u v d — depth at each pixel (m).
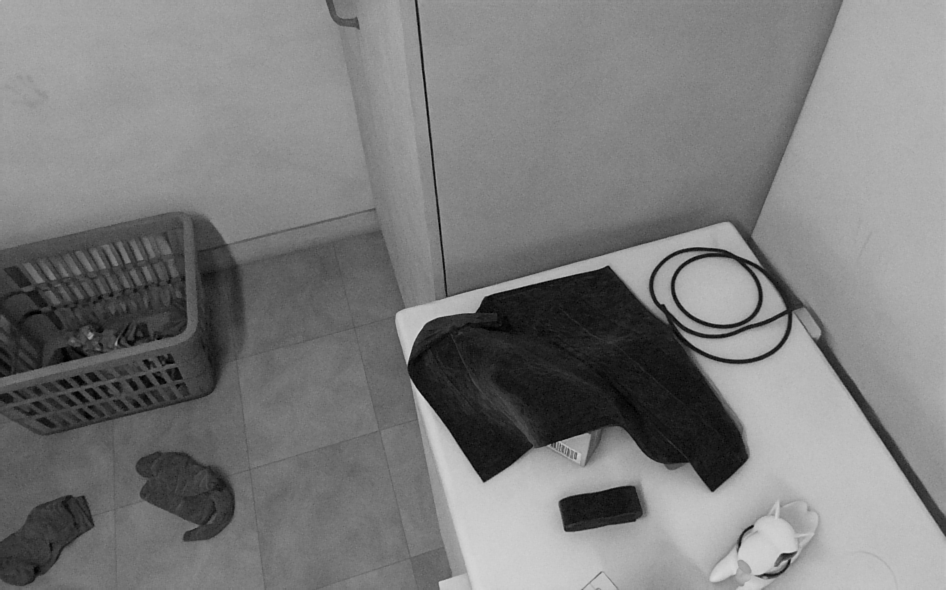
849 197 0.994
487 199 0.986
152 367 1.944
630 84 0.908
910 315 0.936
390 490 1.769
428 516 1.728
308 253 2.220
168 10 1.574
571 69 0.862
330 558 1.679
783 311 0.990
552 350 0.953
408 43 0.772
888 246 0.944
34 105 1.641
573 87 0.883
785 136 1.077
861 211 0.978
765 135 1.061
